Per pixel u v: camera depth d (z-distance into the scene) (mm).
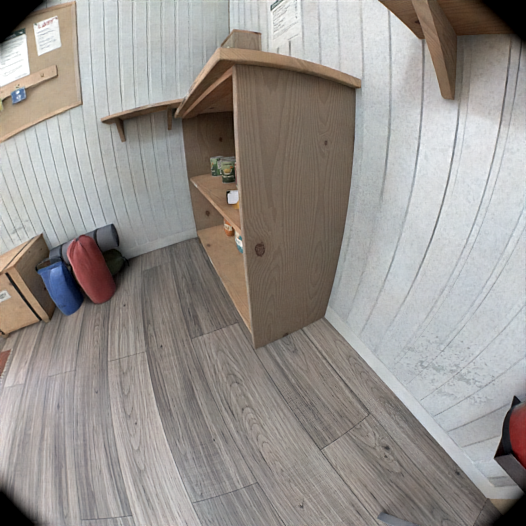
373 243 545
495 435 176
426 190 334
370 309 614
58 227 872
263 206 452
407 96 262
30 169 578
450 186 280
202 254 1281
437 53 119
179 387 611
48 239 858
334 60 357
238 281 922
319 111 369
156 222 1272
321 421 511
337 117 395
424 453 328
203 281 1076
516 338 177
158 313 892
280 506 287
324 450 427
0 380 361
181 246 1371
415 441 374
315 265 647
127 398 537
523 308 166
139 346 735
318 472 369
